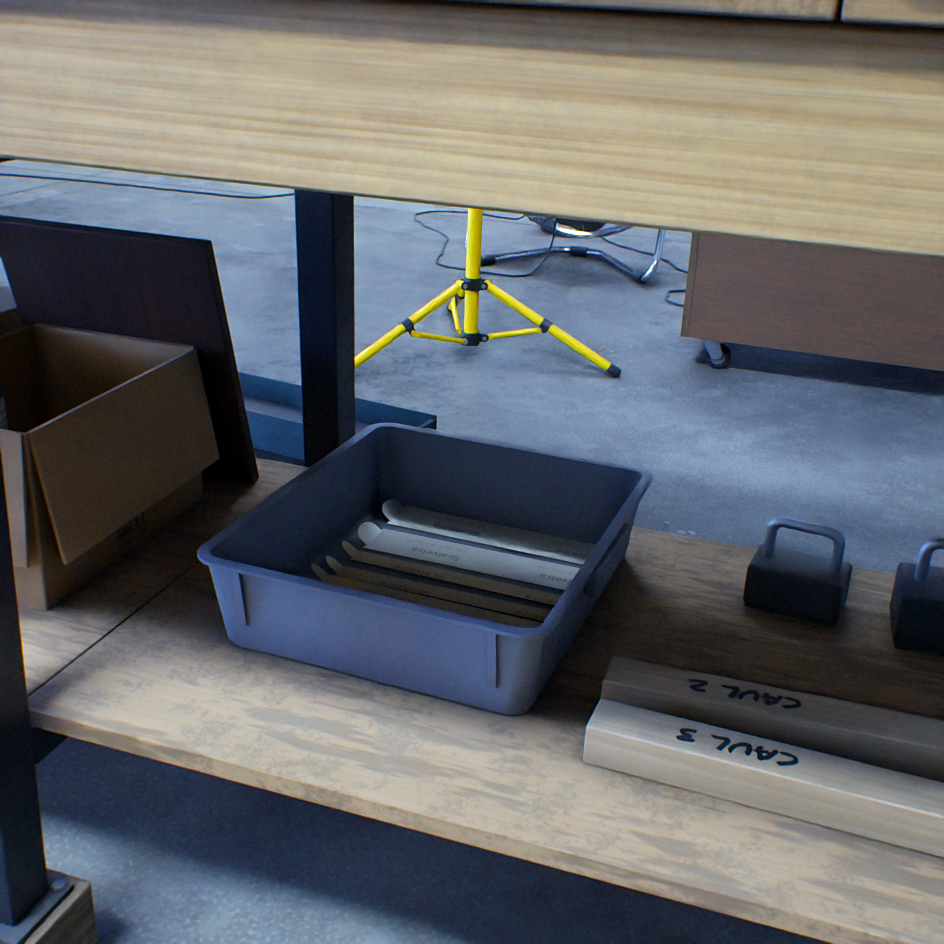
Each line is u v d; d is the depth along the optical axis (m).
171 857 1.263
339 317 1.448
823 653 1.153
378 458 1.399
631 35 0.488
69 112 0.589
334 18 0.526
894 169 0.474
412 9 0.514
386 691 1.060
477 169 0.531
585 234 4.020
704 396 2.740
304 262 1.421
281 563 1.207
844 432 2.559
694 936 1.191
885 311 2.708
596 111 0.504
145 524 1.307
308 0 0.527
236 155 0.567
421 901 1.220
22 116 0.599
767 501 2.200
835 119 0.474
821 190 0.486
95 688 1.045
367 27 0.523
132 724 0.998
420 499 1.407
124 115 0.579
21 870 1.020
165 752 0.977
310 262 1.418
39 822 1.034
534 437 2.451
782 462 2.383
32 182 4.878
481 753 0.982
